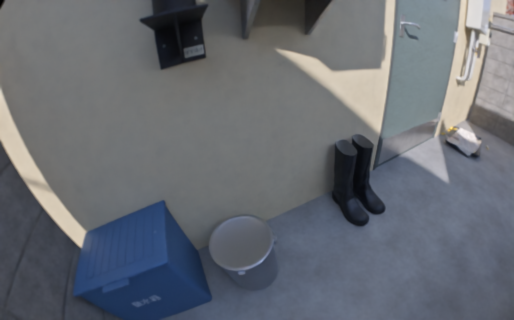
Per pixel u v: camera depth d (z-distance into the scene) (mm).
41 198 279
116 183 496
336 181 1075
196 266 702
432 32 1031
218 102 613
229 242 656
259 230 707
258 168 854
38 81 175
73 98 289
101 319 321
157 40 387
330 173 1154
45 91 206
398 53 964
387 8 756
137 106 449
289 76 712
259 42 579
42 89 195
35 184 251
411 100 1271
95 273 338
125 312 413
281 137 841
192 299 591
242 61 585
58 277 226
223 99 618
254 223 732
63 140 306
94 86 326
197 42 463
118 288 339
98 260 376
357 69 871
